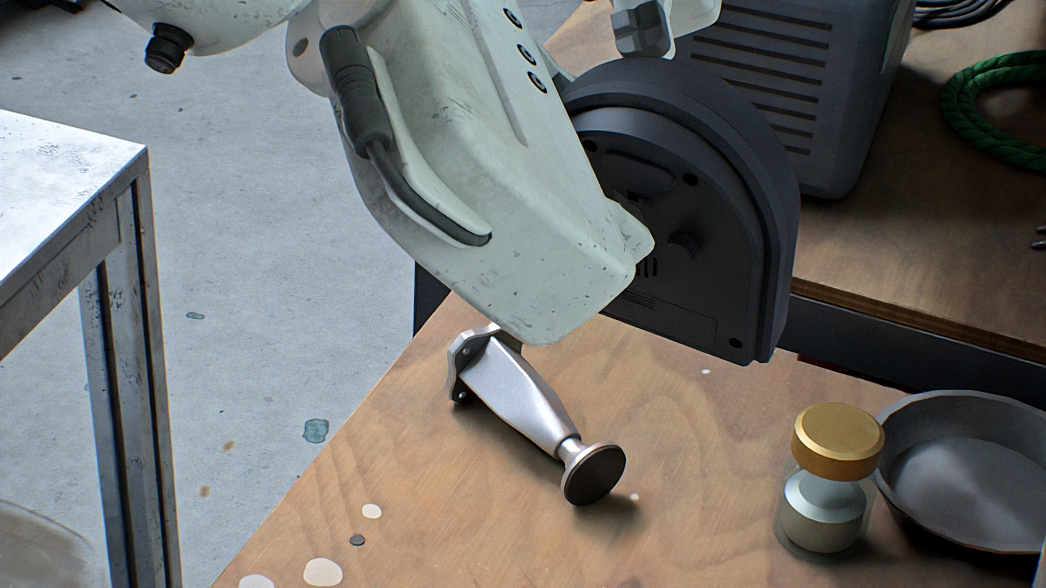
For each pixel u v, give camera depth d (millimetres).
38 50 2947
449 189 426
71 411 2198
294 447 2167
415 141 428
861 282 1019
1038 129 1179
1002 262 1045
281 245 2522
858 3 995
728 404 984
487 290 445
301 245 2525
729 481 931
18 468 2107
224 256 2491
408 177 412
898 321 1010
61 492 2077
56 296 1068
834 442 850
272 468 2133
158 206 2585
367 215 2598
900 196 1099
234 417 2206
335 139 2770
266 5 435
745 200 524
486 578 862
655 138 520
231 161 2698
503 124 458
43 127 1140
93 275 1156
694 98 525
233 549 2017
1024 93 1219
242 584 849
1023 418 958
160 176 2652
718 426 968
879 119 1135
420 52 444
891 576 880
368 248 2528
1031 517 917
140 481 1253
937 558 892
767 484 931
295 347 2330
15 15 3044
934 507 919
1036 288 1025
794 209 542
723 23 1026
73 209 1065
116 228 1120
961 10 1306
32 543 2005
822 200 1082
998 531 907
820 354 1043
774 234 531
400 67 446
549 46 1235
